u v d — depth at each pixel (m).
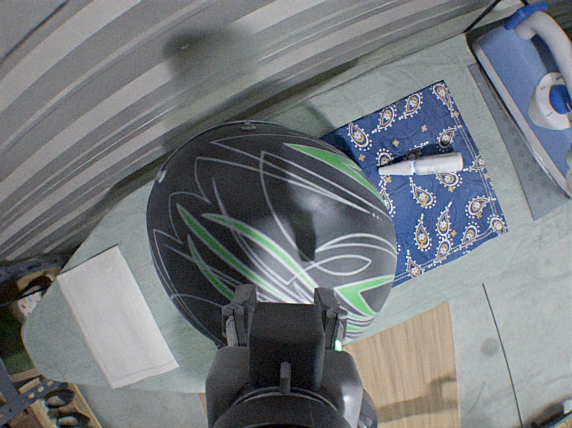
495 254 0.493
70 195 0.603
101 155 0.506
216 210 0.270
